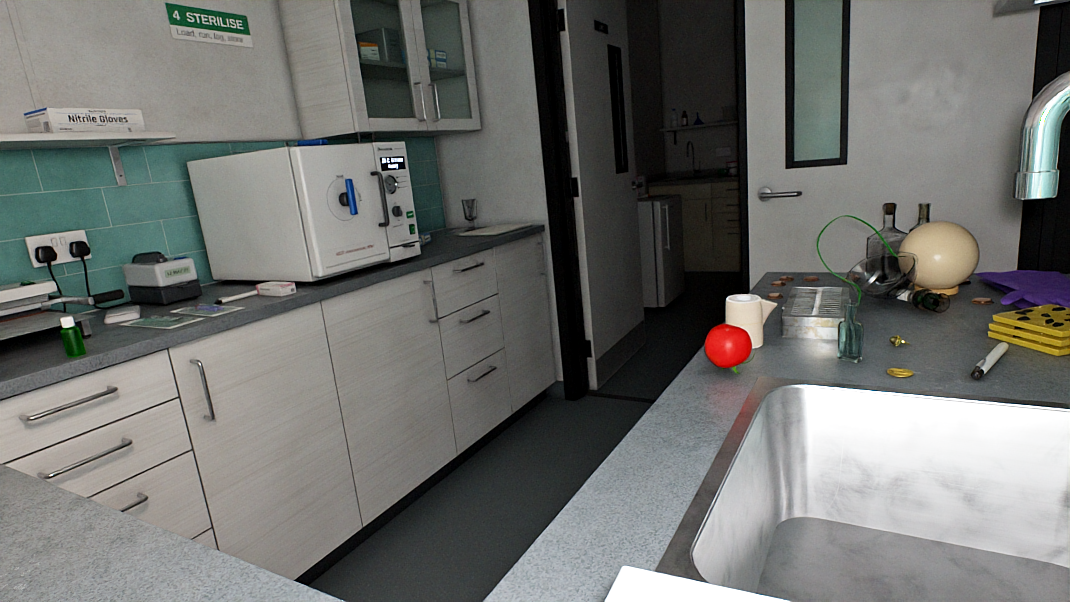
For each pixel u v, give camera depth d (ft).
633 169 11.927
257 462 5.437
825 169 7.073
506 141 9.696
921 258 3.509
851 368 2.659
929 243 3.489
